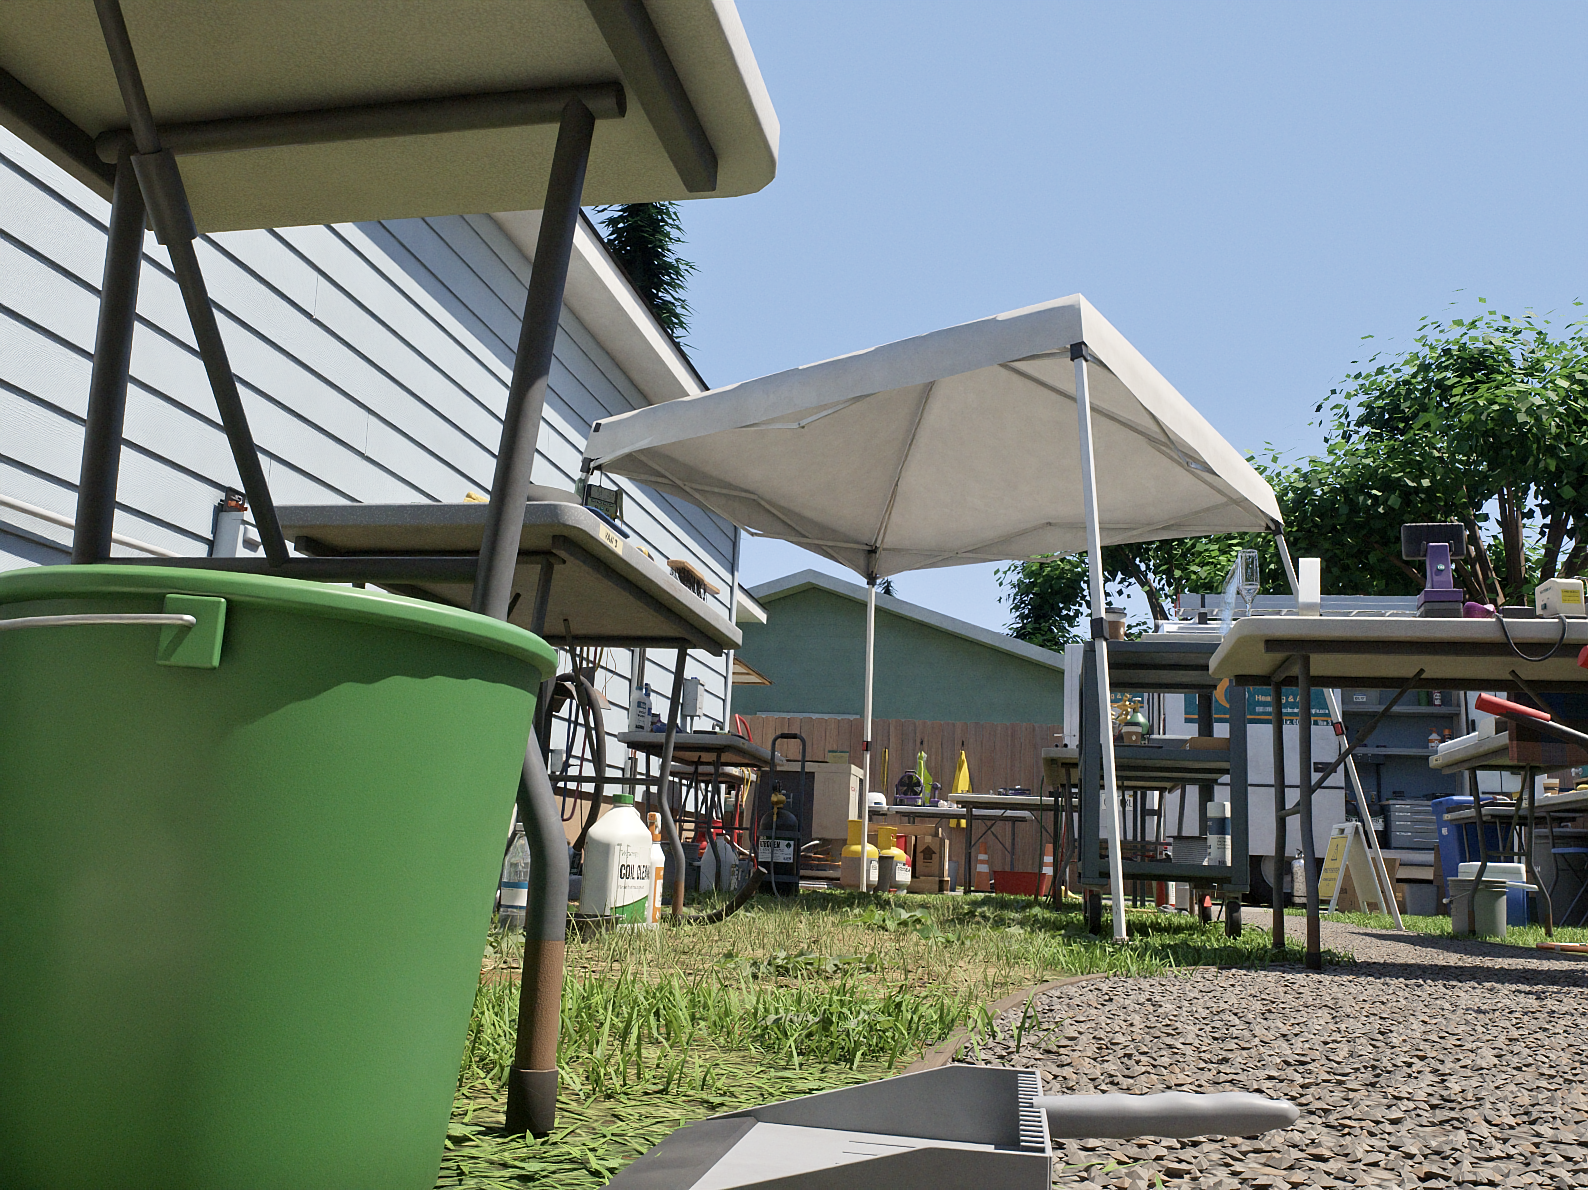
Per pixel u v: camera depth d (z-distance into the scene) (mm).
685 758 6840
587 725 2996
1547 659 2800
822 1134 754
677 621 2817
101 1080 488
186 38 856
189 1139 490
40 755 509
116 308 925
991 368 6095
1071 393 6066
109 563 880
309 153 998
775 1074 984
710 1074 929
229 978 499
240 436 805
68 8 826
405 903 544
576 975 1736
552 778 3099
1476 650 2650
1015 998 1675
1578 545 16113
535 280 854
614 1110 831
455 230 5353
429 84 899
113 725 502
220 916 499
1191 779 4261
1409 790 11232
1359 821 11264
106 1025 490
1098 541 3852
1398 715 11386
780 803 5795
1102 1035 1364
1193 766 3843
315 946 515
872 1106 770
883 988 1752
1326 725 10814
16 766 515
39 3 822
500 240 5786
